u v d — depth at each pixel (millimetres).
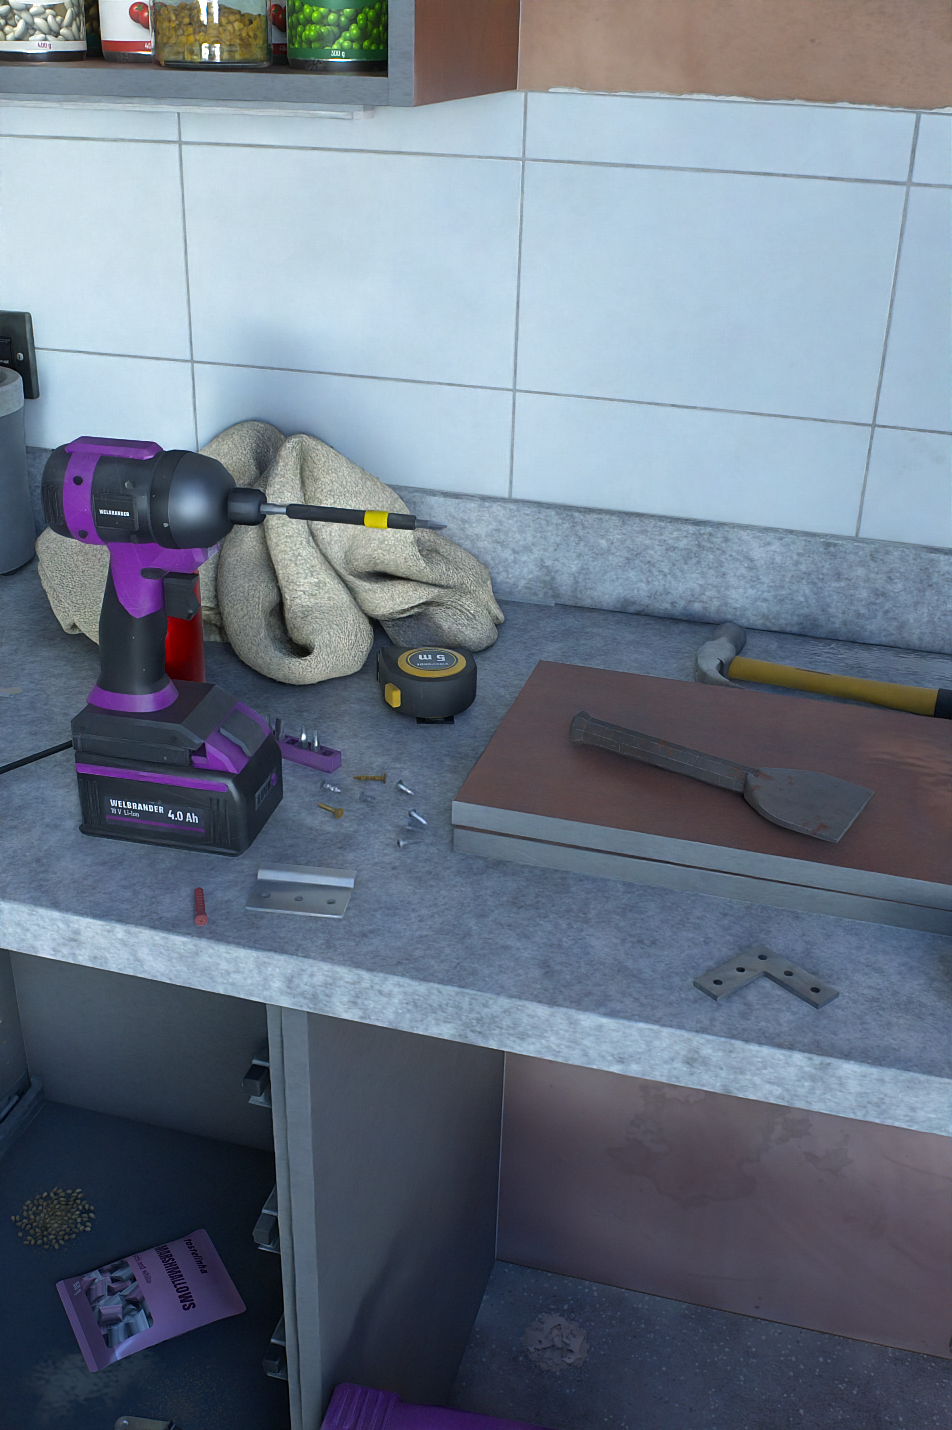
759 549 1268
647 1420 1580
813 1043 782
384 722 1117
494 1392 1609
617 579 1317
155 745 914
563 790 956
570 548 1316
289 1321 1053
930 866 882
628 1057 807
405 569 1221
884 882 875
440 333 1271
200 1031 1652
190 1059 1677
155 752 915
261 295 1300
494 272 1234
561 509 1303
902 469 1216
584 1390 1614
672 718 1057
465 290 1248
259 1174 1676
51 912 877
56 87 976
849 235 1145
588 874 930
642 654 1247
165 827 934
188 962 865
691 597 1305
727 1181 1628
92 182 1294
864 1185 1579
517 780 966
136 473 844
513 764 986
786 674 1172
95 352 1371
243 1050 1647
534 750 1006
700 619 1312
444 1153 1370
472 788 955
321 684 1175
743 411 1232
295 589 1153
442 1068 1304
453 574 1253
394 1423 1017
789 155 1130
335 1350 1072
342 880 906
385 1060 1095
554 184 1188
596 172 1175
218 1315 1463
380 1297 1193
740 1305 1710
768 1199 1624
